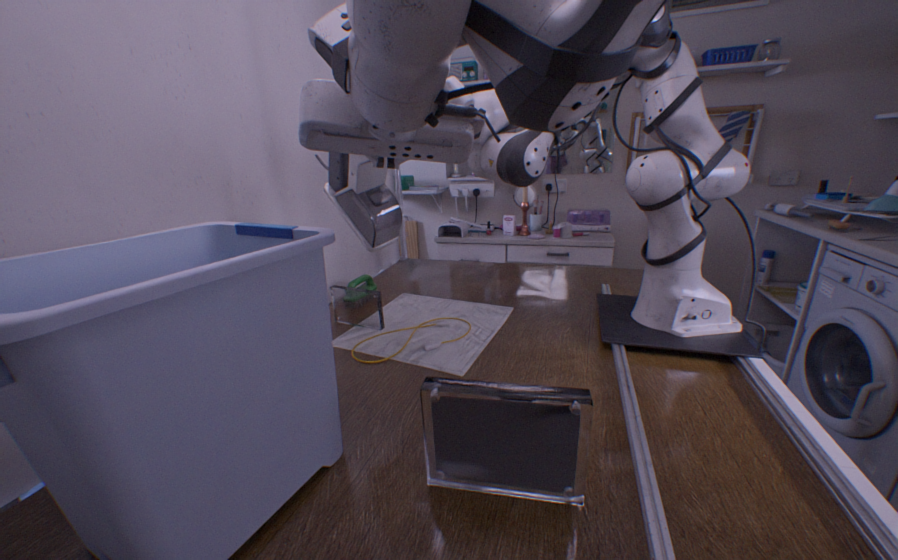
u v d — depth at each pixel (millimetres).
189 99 697
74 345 265
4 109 477
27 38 491
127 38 603
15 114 486
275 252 399
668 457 533
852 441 1303
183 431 342
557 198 2112
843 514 442
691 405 637
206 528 377
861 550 403
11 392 302
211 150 745
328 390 511
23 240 502
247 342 389
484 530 441
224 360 369
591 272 1337
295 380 455
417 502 480
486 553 416
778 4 1721
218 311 356
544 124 294
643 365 758
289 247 414
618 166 2122
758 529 429
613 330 852
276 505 457
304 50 982
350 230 1251
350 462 548
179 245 535
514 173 700
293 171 982
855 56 1703
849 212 1473
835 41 1706
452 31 260
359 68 301
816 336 1468
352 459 553
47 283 418
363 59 292
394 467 536
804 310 1586
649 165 737
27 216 504
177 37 670
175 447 338
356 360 822
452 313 1041
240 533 415
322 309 479
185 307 329
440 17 241
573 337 883
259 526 438
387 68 284
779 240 1998
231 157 799
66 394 269
